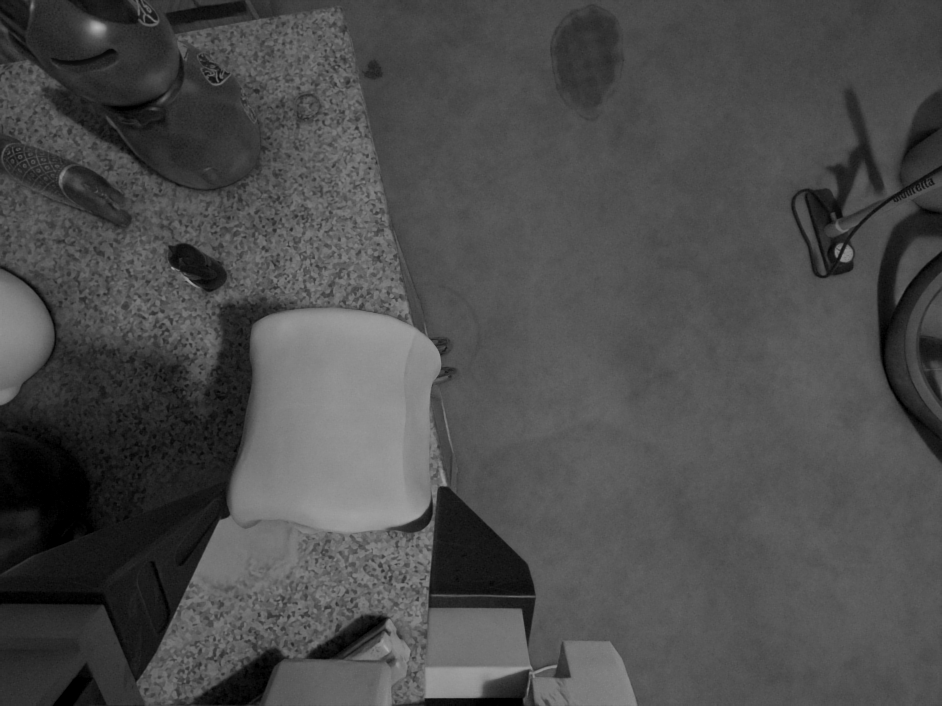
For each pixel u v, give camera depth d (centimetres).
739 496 119.2
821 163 128.3
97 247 32.9
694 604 116.3
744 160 127.5
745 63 130.1
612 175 125.7
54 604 9.9
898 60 132.0
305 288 33.2
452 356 119.7
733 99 129.0
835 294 125.0
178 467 31.8
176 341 32.5
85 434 31.7
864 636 117.2
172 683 30.5
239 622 31.0
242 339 32.7
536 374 120.1
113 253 32.9
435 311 120.5
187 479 31.7
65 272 32.7
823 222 125.4
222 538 31.4
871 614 117.7
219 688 30.6
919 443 122.2
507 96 126.6
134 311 32.6
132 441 31.8
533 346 120.7
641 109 127.7
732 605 116.7
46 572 10.3
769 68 130.2
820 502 119.8
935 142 119.2
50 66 22.0
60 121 33.6
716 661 115.3
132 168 33.5
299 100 34.4
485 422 118.5
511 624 10.0
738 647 115.8
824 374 122.9
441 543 12.3
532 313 121.5
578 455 118.6
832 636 116.9
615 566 116.4
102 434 31.8
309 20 35.0
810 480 120.2
